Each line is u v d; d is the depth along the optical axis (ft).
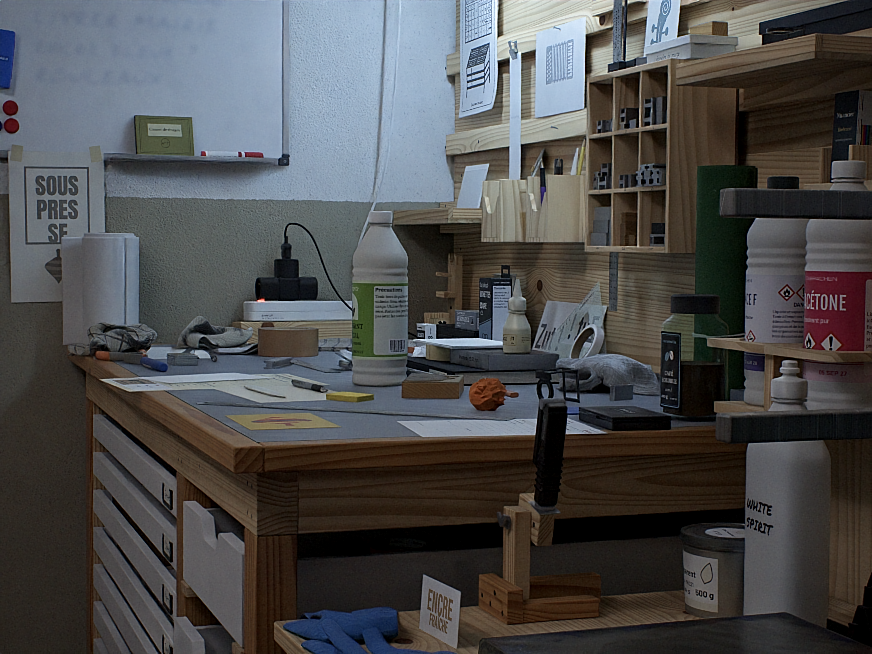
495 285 9.214
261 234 10.520
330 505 5.321
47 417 10.102
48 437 10.111
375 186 10.777
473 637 4.951
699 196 6.732
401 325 7.324
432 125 10.895
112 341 8.919
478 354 7.538
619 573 5.946
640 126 7.284
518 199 9.315
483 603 5.314
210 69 10.305
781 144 6.889
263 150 10.456
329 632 4.817
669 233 7.031
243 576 5.440
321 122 10.621
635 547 5.964
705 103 7.058
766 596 4.821
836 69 6.205
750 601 4.921
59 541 10.171
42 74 9.940
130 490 8.200
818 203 1.386
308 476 5.288
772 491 4.783
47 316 10.068
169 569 7.858
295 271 10.326
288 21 10.457
